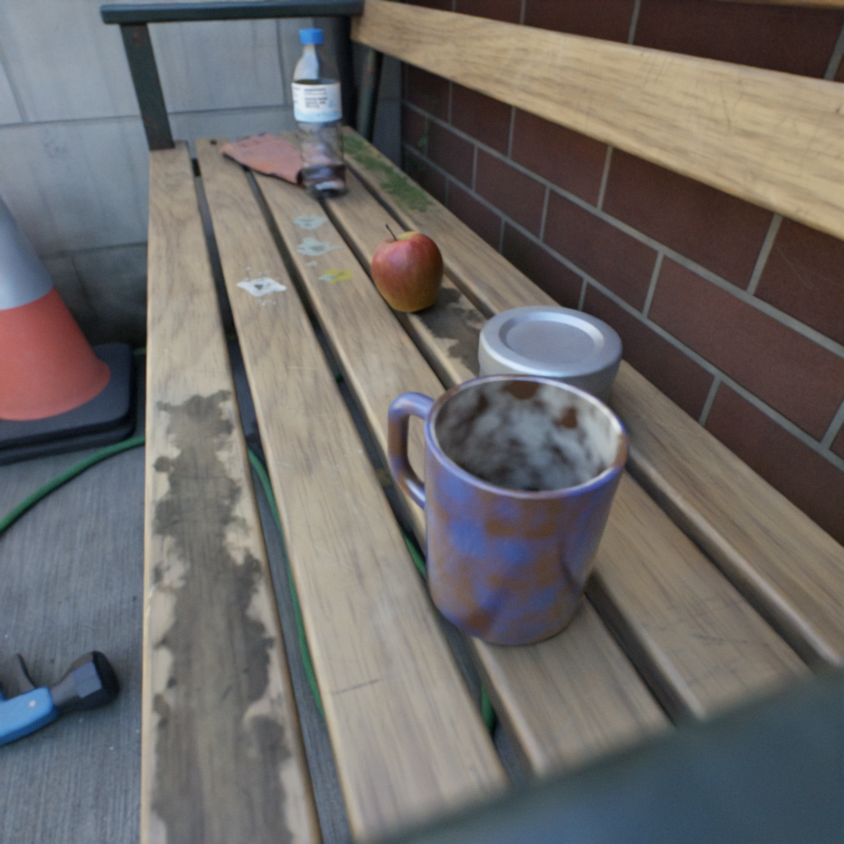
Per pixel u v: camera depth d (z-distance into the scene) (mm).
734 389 536
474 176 954
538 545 226
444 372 464
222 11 894
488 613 256
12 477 1010
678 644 271
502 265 604
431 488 243
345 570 306
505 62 570
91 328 1279
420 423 401
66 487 990
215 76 1087
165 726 244
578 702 251
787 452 496
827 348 445
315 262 612
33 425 1025
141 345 1335
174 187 818
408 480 309
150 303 545
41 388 1026
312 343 485
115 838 594
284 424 401
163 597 294
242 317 521
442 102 1015
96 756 656
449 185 1056
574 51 475
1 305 951
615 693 254
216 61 1075
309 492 350
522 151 800
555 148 726
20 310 967
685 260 561
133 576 846
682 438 386
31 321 983
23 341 986
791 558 309
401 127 1234
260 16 912
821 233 432
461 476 219
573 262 737
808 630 277
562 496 211
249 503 344
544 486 299
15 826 603
